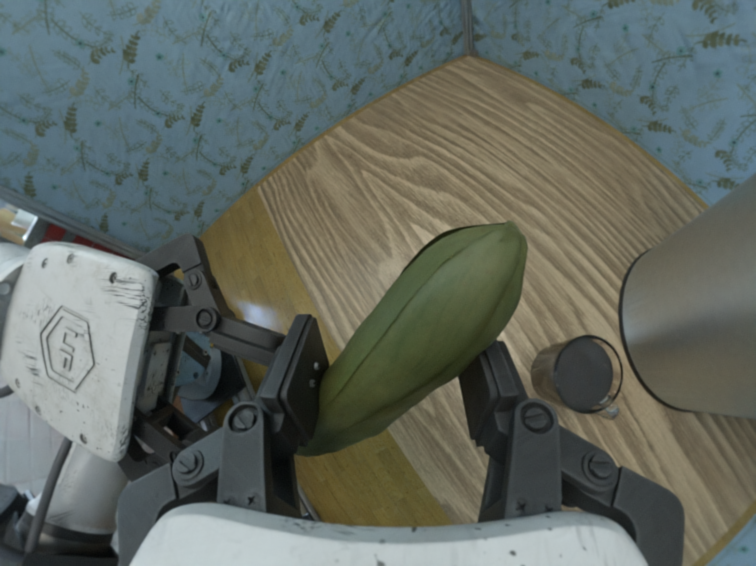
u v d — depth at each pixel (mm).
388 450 315
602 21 228
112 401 76
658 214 287
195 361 237
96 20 155
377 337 71
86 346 75
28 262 71
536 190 360
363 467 316
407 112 489
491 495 56
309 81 425
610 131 349
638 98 270
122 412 77
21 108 158
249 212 528
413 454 304
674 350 176
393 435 318
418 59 489
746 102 137
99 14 153
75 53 166
